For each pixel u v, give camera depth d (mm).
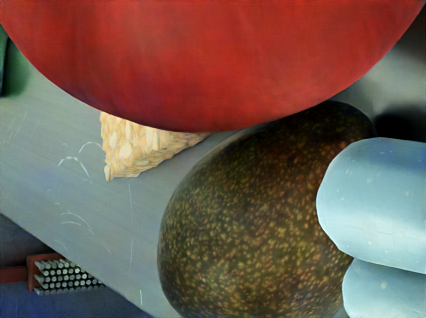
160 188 535
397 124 367
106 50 289
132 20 280
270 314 345
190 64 281
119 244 582
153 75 287
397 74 367
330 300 351
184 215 355
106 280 598
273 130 358
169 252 358
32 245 1719
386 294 124
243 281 340
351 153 118
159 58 282
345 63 294
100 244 606
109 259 594
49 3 294
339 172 117
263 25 274
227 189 348
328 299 350
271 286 340
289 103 302
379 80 376
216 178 353
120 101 304
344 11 279
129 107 305
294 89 294
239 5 272
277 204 339
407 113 362
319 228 339
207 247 344
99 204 607
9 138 755
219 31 275
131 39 282
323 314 355
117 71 292
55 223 672
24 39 310
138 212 559
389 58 371
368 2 281
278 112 307
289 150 349
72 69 303
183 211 357
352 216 115
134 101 300
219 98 291
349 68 298
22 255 1713
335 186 117
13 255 1705
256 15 273
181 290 353
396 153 115
